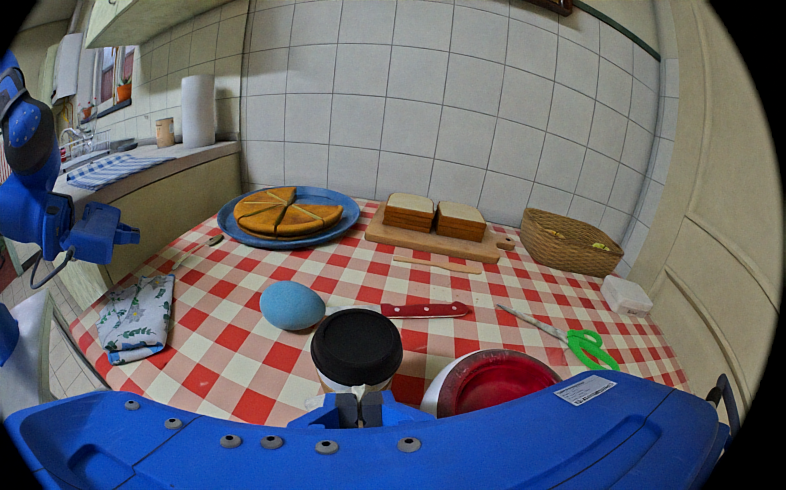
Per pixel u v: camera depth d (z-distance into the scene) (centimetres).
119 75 81.3
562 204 62.6
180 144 72.2
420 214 50.7
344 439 5.4
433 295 37.6
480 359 20.0
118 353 17.4
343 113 64.9
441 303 36.2
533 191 63.4
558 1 33.9
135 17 33.1
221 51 59.1
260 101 66.8
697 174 23.0
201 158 58.9
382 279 40.1
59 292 84.9
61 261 54.2
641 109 40.4
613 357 25.0
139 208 42.0
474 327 32.1
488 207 68.8
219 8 50.8
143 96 70.3
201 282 33.5
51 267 98.8
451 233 51.3
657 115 38.1
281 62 60.1
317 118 66.8
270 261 40.9
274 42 57.1
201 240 43.7
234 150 72.4
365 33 53.0
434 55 52.9
